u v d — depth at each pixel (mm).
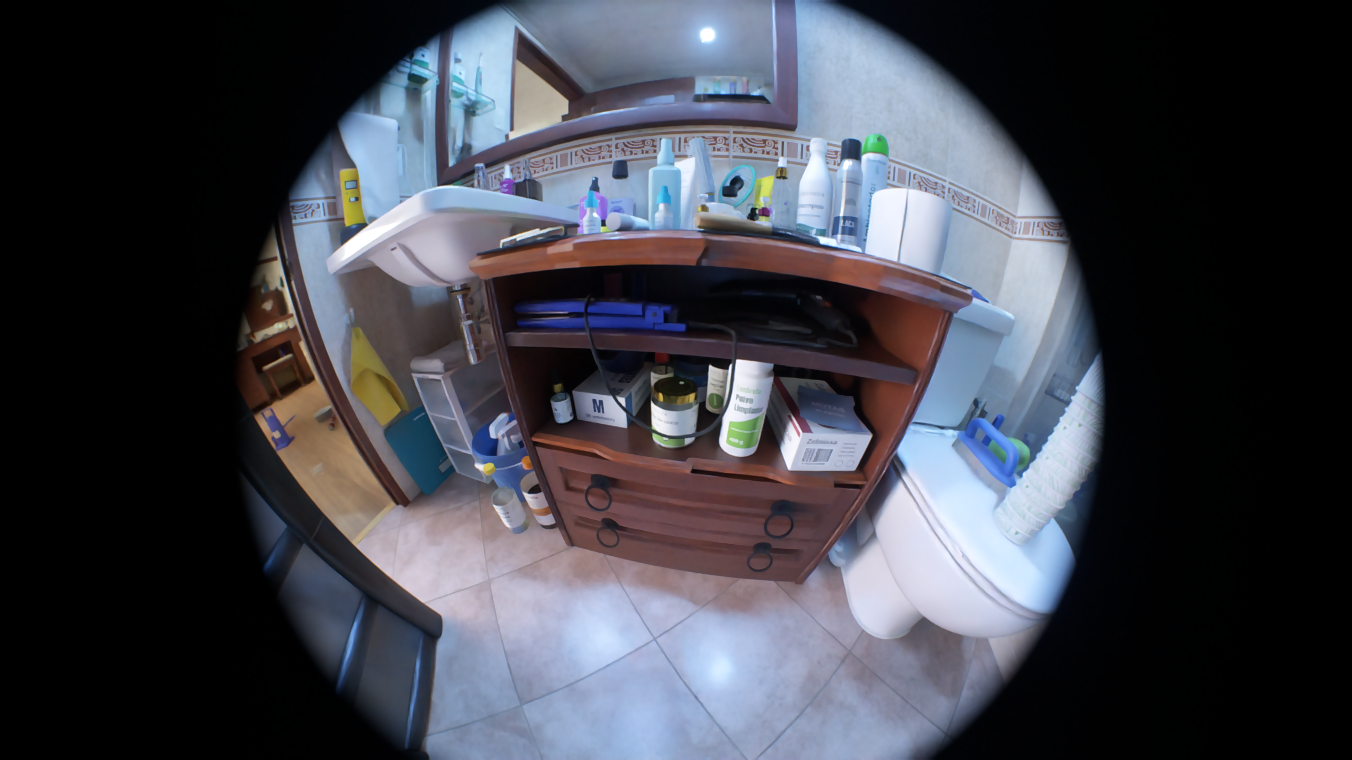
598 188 484
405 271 434
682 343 326
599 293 679
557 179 558
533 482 709
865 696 305
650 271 643
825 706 311
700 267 616
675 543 567
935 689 259
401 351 654
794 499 421
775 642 451
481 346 661
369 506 647
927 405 492
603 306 342
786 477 388
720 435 441
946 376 443
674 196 305
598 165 529
